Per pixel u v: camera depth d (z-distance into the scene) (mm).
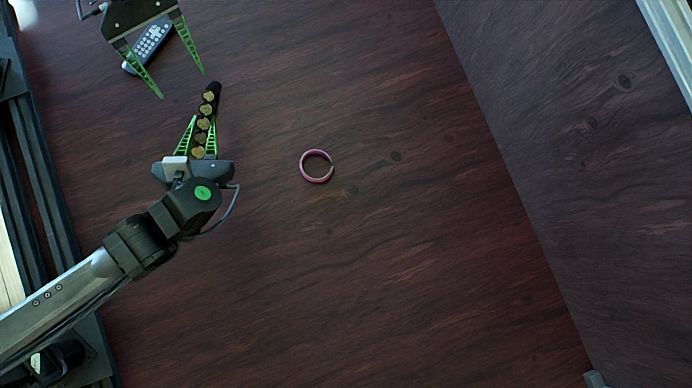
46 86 1047
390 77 1078
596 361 973
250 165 1037
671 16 488
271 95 1062
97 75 1055
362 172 1043
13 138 1027
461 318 1003
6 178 974
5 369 525
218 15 1086
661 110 579
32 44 1061
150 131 1040
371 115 1063
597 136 715
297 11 1094
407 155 1052
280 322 989
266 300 995
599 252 822
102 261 593
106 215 1009
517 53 846
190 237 686
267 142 1046
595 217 796
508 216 1040
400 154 1052
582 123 739
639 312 770
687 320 666
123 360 966
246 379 970
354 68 1078
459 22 1020
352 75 1076
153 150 1034
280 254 1010
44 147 1010
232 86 1062
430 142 1058
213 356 974
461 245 1026
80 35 1068
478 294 1012
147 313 982
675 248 640
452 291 1011
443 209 1037
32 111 1009
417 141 1058
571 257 922
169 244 649
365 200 1034
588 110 714
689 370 699
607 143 699
